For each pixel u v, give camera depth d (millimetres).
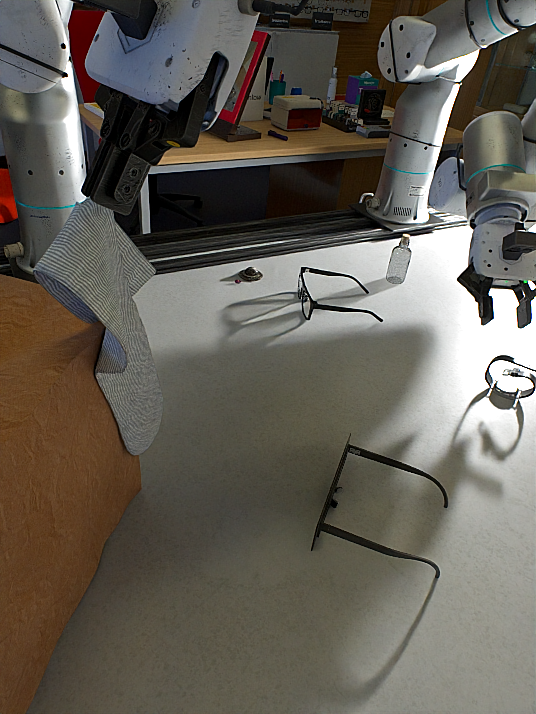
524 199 850
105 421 464
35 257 932
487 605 523
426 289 1072
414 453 687
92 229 359
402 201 1269
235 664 459
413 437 712
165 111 353
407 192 1257
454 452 695
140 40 321
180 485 612
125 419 487
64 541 415
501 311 1023
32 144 814
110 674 444
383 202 1294
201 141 1890
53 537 395
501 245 841
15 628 360
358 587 527
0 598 333
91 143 2257
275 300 984
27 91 719
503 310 1027
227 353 833
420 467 668
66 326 440
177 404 726
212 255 1076
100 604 491
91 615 483
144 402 513
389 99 4906
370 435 708
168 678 445
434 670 469
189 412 715
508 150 874
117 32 334
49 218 886
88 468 442
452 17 965
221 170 4028
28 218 890
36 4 663
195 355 822
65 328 439
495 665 477
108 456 480
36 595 384
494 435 729
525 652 489
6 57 686
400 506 614
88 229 357
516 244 780
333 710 436
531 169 952
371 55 4604
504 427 744
